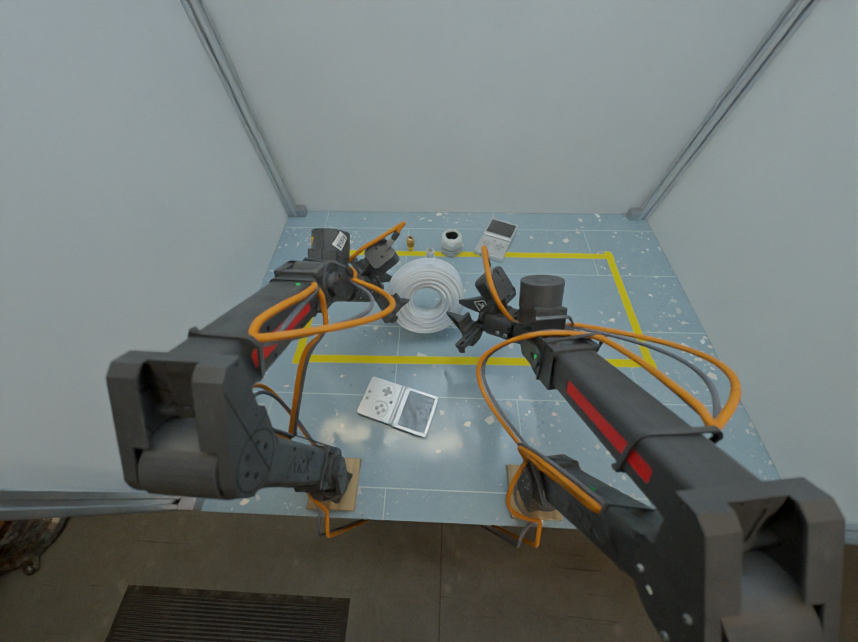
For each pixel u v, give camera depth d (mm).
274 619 1086
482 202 919
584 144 759
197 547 1205
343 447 597
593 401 283
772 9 541
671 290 780
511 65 626
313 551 1191
